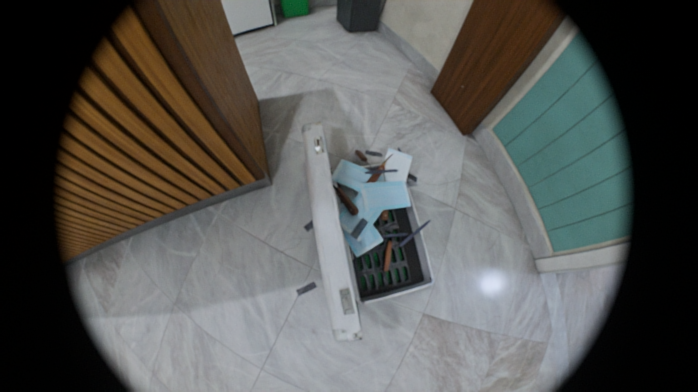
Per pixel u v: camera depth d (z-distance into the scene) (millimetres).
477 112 735
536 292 601
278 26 1298
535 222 636
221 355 492
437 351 534
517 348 509
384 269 587
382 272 603
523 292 606
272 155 789
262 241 662
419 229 591
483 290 617
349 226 553
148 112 233
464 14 582
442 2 643
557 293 589
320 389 476
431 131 879
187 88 250
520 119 590
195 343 493
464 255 669
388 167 674
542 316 553
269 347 525
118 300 487
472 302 601
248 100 660
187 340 492
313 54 1091
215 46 346
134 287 530
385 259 599
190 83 245
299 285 614
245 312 564
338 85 967
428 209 732
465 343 540
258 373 482
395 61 1100
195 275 593
